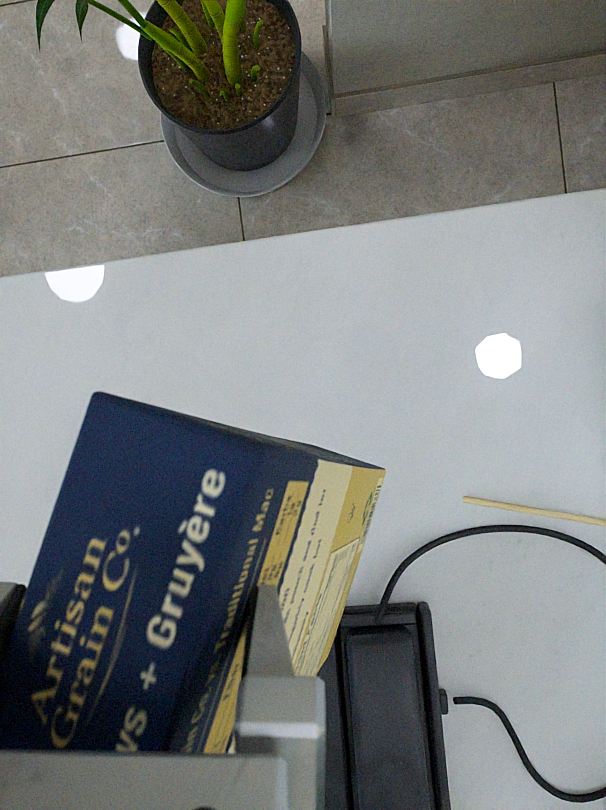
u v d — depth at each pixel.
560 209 0.401
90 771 0.093
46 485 0.436
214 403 0.424
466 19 0.898
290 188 1.166
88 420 0.137
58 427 0.434
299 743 0.104
